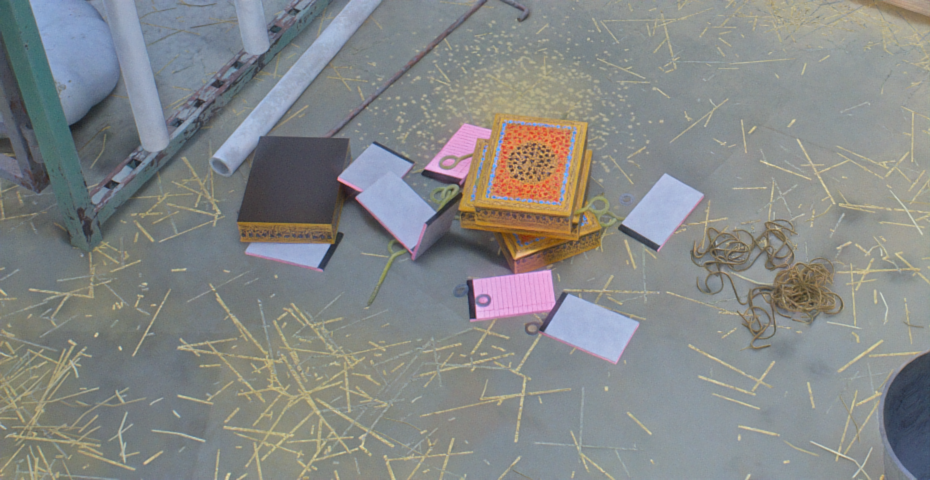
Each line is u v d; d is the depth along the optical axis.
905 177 2.740
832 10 3.050
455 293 2.527
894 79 2.918
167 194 2.664
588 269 2.575
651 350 2.462
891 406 2.150
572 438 2.344
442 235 2.610
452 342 2.462
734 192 2.705
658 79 2.899
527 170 2.516
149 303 2.500
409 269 2.564
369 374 2.415
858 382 2.430
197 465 2.293
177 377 2.401
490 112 2.825
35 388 2.378
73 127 2.770
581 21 3.007
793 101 2.868
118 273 2.541
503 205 2.468
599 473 2.302
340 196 2.631
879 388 2.422
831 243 2.629
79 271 2.541
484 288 2.533
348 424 2.350
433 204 2.666
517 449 2.327
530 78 2.892
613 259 2.591
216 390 2.386
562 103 2.847
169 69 2.881
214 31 2.958
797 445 2.346
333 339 2.460
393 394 2.390
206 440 2.323
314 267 2.554
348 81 2.872
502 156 2.532
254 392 2.384
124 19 2.476
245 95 2.839
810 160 2.763
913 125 2.833
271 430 2.337
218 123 2.787
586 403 2.388
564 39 2.970
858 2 3.070
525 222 2.486
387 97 2.846
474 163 2.591
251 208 2.572
